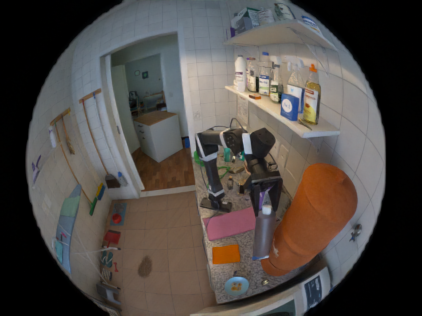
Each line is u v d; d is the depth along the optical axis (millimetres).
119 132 1708
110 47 913
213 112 1615
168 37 2164
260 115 1078
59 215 750
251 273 534
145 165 2860
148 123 2520
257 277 508
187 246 1518
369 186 202
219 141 569
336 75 277
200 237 1611
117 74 2286
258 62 854
